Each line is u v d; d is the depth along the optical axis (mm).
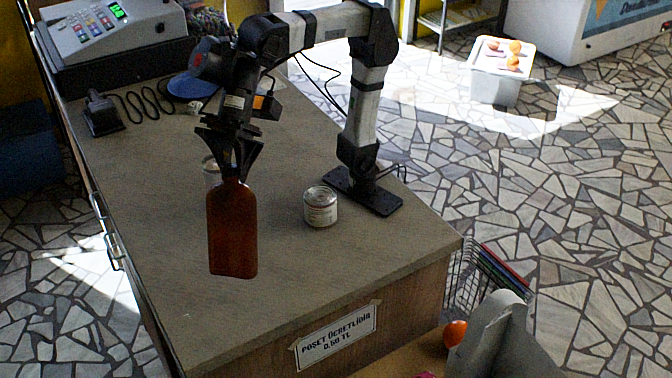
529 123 3228
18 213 2635
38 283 2310
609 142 3090
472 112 3312
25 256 2424
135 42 1698
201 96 1692
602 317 2187
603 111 3334
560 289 2297
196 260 1194
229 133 943
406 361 1331
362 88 1154
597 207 2681
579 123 3232
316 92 3478
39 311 2200
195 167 1437
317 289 1136
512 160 2961
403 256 1205
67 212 2641
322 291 1132
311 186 1271
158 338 1542
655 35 4007
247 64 974
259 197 1350
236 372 1098
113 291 2281
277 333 1077
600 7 3466
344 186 1365
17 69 2752
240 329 1061
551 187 2793
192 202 1335
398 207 1318
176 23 1734
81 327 2145
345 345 1259
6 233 2531
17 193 2727
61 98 1695
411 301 1308
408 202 1338
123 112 1634
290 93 1715
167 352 1559
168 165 1443
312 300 1115
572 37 3541
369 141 1237
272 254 1209
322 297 1121
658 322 2166
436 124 3216
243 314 1088
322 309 1113
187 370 996
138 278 1160
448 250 1246
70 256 2427
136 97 1698
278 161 1457
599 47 3702
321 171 1426
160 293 1126
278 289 1136
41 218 2609
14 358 2034
